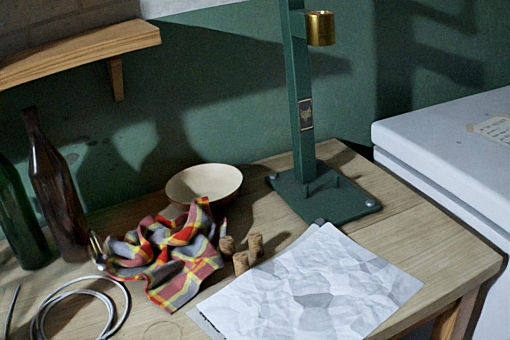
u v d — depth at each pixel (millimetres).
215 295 655
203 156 970
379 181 883
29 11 686
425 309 585
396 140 903
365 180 893
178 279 678
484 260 634
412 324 589
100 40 595
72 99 798
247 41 888
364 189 864
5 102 742
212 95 914
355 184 885
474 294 682
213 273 704
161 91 866
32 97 762
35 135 797
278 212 833
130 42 593
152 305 652
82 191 891
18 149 793
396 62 1060
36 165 824
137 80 836
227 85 917
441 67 1129
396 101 1116
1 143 772
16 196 832
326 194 844
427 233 718
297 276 672
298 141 842
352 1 935
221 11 837
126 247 708
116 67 655
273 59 930
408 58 1070
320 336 562
